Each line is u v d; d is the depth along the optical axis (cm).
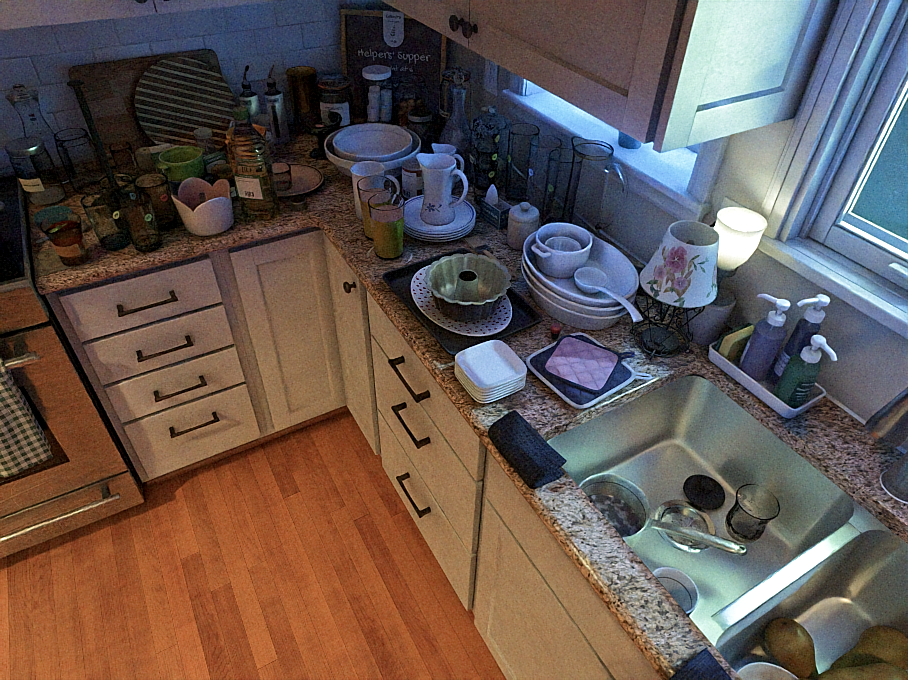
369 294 153.9
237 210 170.6
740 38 92.4
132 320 161.9
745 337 123.7
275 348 191.7
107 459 179.4
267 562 189.5
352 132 189.2
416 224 161.1
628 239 157.9
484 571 142.4
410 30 202.0
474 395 116.4
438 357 127.5
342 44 205.9
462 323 134.2
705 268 113.1
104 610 177.3
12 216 161.2
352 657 169.2
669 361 128.2
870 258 111.2
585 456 127.5
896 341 106.6
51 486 175.1
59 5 141.2
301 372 203.5
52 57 171.8
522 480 105.4
